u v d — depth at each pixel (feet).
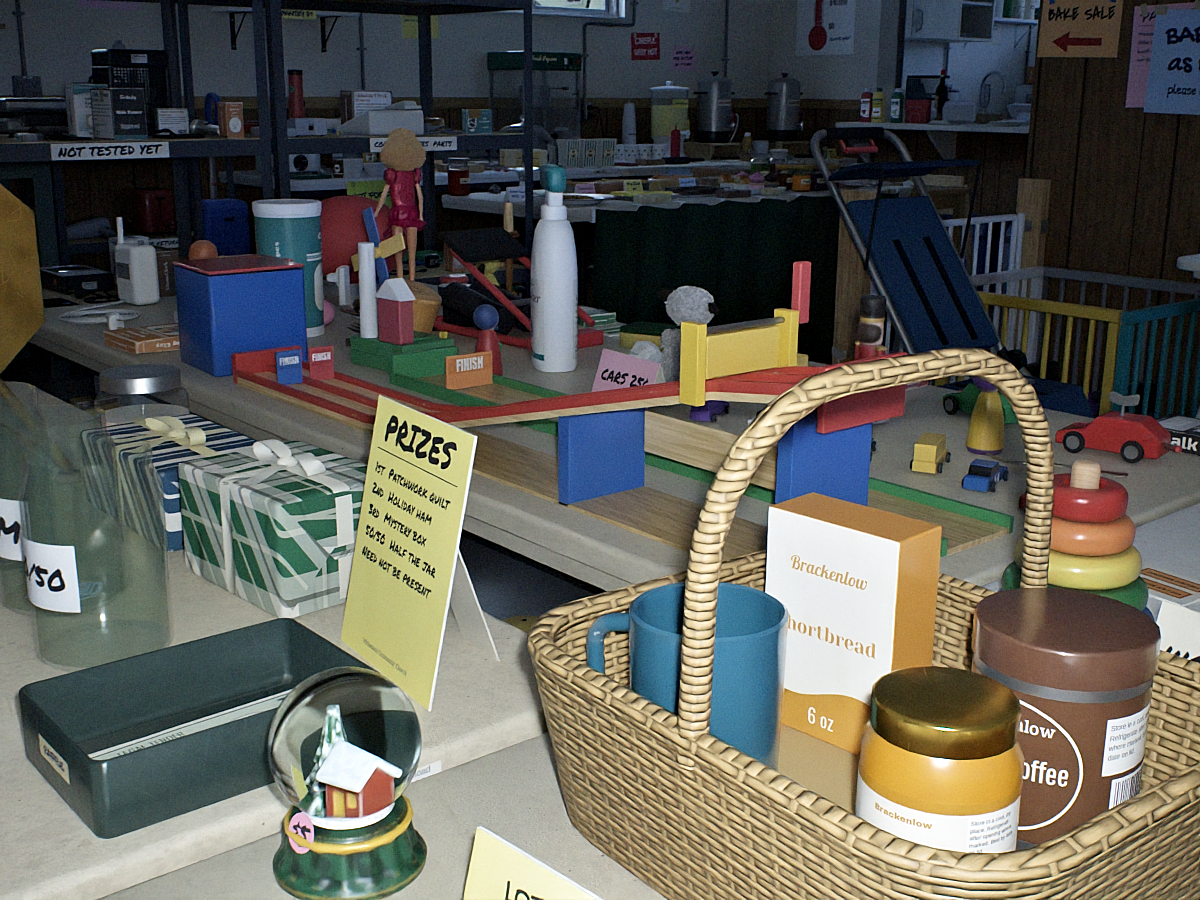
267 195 12.164
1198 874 1.901
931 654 2.360
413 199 7.521
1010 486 4.340
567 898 1.836
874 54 25.447
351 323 7.254
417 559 2.812
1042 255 13.673
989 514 3.906
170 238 18.660
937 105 26.253
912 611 2.286
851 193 11.826
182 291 6.039
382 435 2.980
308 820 2.098
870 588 2.275
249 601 3.292
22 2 18.126
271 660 2.827
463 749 2.629
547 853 2.232
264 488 3.227
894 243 10.783
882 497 4.143
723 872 1.926
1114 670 1.929
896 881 1.625
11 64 18.192
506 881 1.921
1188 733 2.144
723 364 3.578
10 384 5.705
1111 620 2.041
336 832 2.096
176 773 2.307
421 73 15.162
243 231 18.608
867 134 11.276
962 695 1.859
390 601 2.898
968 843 1.795
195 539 3.441
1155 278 12.849
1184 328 12.710
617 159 23.831
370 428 4.924
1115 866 1.707
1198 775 1.793
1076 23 13.039
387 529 2.931
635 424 4.186
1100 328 13.226
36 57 18.379
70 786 2.319
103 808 2.237
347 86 21.472
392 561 2.903
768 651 2.124
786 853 1.785
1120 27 12.715
